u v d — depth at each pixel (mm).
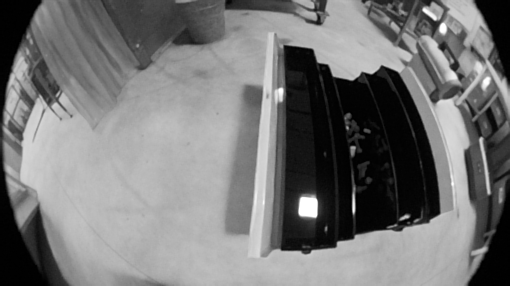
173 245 369
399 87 420
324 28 938
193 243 378
